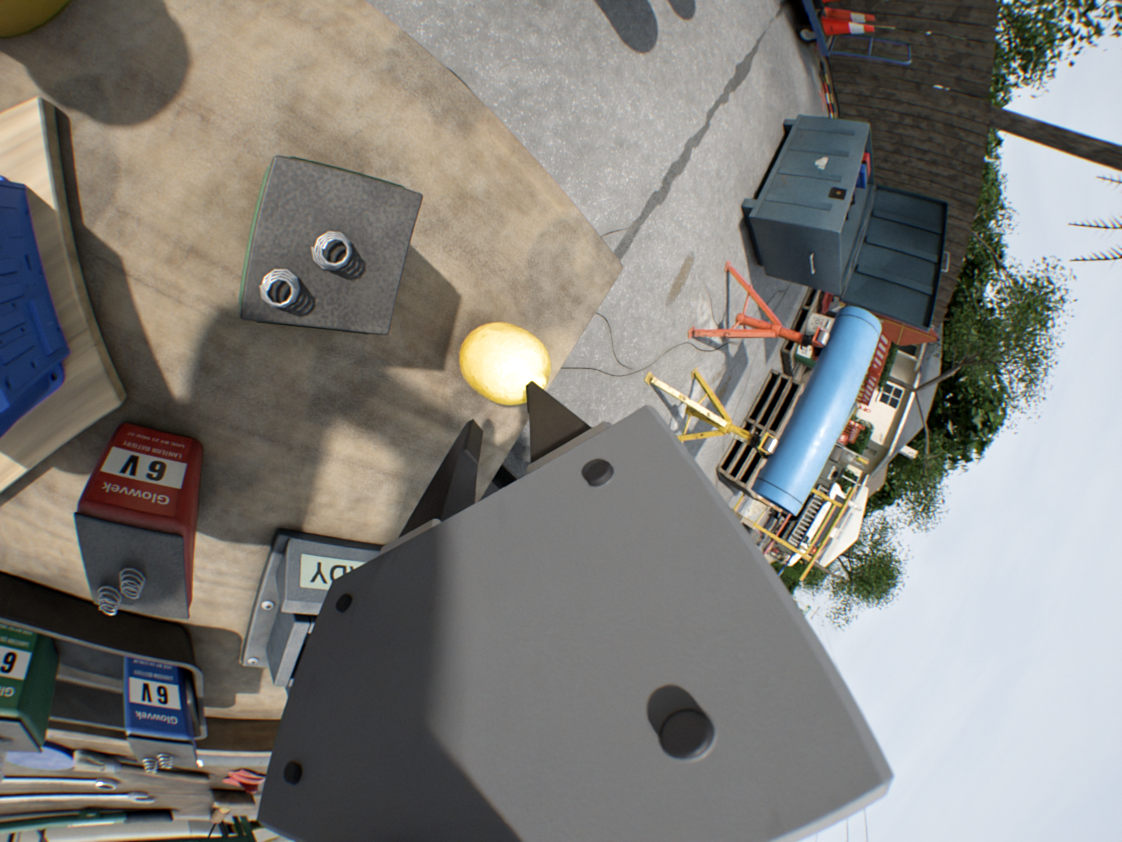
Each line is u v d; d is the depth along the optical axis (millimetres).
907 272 1697
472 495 153
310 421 228
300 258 112
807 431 1565
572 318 342
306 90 136
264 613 237
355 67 145
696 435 2111
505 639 55
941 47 898
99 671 118
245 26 86
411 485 305
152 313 133
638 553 56
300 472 235
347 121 161
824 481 7334
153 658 137
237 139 126
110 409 118
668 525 57
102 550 81
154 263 123
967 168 1714
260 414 202
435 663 58
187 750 120
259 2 80
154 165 98
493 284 276
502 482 989
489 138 220
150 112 78
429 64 169
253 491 215
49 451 86
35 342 58
